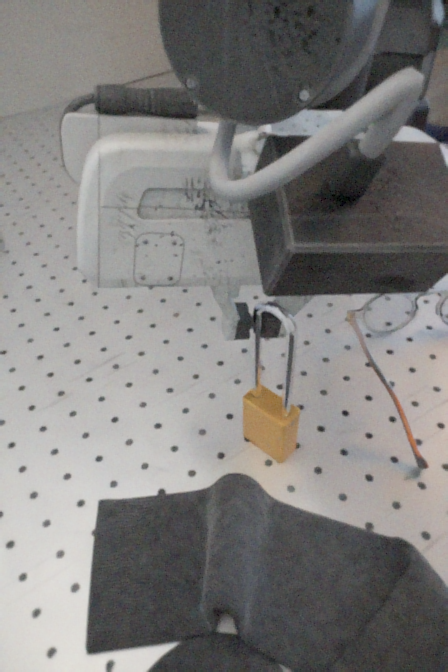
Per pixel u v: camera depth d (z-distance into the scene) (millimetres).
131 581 313
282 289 176
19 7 751
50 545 337
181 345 458
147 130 222
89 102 212
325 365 435
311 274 169
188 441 388
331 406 405
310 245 154
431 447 376
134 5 844
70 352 458
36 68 810
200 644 288
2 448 391
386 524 337
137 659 290
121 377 435
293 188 162
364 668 270
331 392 415
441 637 269
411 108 132
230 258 256
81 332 475
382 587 305
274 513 338
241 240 251
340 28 137
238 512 313
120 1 828
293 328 283
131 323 481
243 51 150
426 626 273
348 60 157
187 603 303
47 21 782
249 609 287
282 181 147
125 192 224
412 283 184
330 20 137
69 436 396
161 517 341
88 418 407
